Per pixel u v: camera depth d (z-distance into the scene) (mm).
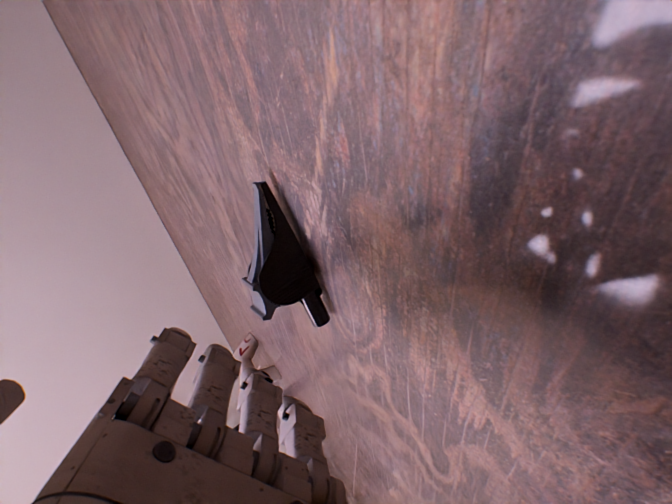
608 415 116
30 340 824
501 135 96
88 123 695
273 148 205
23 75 612
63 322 848
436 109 107
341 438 493
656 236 80
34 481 1011
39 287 782
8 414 130
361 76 124
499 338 137
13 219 698
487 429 179
